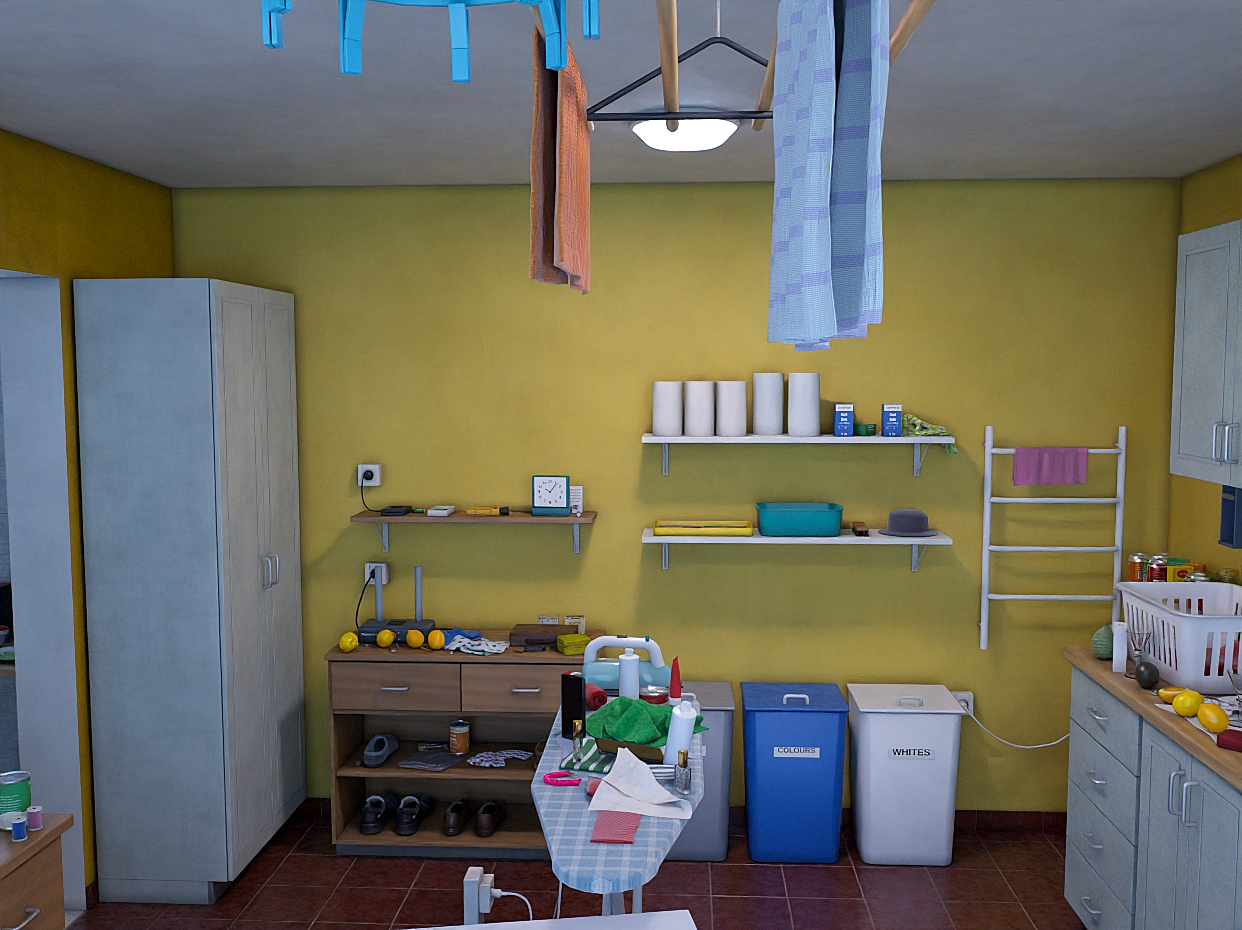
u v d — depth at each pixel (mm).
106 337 3708
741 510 4422
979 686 4427
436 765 4211
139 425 3726
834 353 4352
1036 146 3629
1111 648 3426
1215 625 3045
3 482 4577
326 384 4471
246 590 3953
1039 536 4367
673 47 1420
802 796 4136
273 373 4207
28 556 3721
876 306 834
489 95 2943
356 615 4363
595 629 4493
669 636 4478
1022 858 4204
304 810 4612
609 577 4472
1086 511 4349
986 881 4016
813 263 867
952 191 4278
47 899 2560
